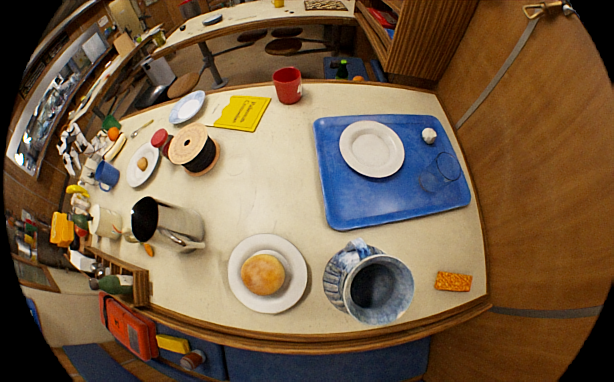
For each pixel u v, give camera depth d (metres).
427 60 0.478
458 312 0.304
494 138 0.346
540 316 0.115
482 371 0.193
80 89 1.170
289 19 0.855
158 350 0.430
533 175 0.225
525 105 0.218
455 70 0.447
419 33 0.389
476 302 0.307
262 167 0.448
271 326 0.312
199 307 0.317
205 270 0.353
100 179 0.355
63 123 0.960
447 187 0.426
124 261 0.334
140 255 0.351
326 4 0.932
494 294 0.295
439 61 0.470
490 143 0.364
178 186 0.429
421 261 0.362
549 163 0.174
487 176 0.386
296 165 0.450
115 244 0.352
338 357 0.496
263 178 0.437
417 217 0.401
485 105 0.357
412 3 0.300
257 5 1.028
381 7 0.731
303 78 1.655
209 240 0.379
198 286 0.337
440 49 0.423
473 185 0.431
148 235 0.286
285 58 1.814
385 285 0.302
